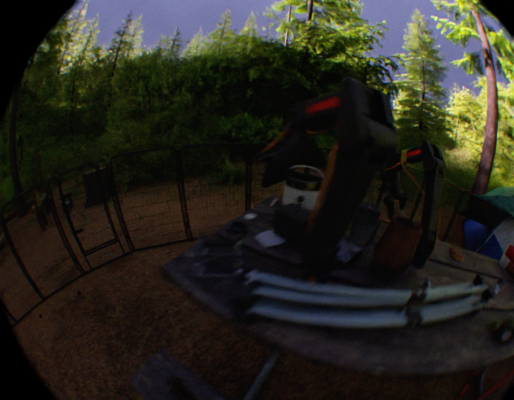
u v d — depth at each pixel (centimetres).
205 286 37.1
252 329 28.8
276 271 44.9
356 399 46.6
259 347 81.0
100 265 100.4
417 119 517.3
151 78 295.8
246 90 431.9
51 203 48.4
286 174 51.3
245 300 25.0
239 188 309.8
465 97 568.9
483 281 22.5
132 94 275.2
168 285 111.2
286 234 56.1
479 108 511.8
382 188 74.6
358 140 18.6
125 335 60.8
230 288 26.3
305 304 35.6
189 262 43.5
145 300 92.0
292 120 40.4
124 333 61.7
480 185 295.7
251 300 25.6
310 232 36.8
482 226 154.4
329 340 27.0
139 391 19.4
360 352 23.6
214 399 27.4
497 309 17.3
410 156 52.3
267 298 36.5
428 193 43.6
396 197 68.6
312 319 25.6
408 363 18.4
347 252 47.3
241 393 52.5
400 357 20.3
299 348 25.5
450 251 52.3
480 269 39.0
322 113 28.3
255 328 29.1
